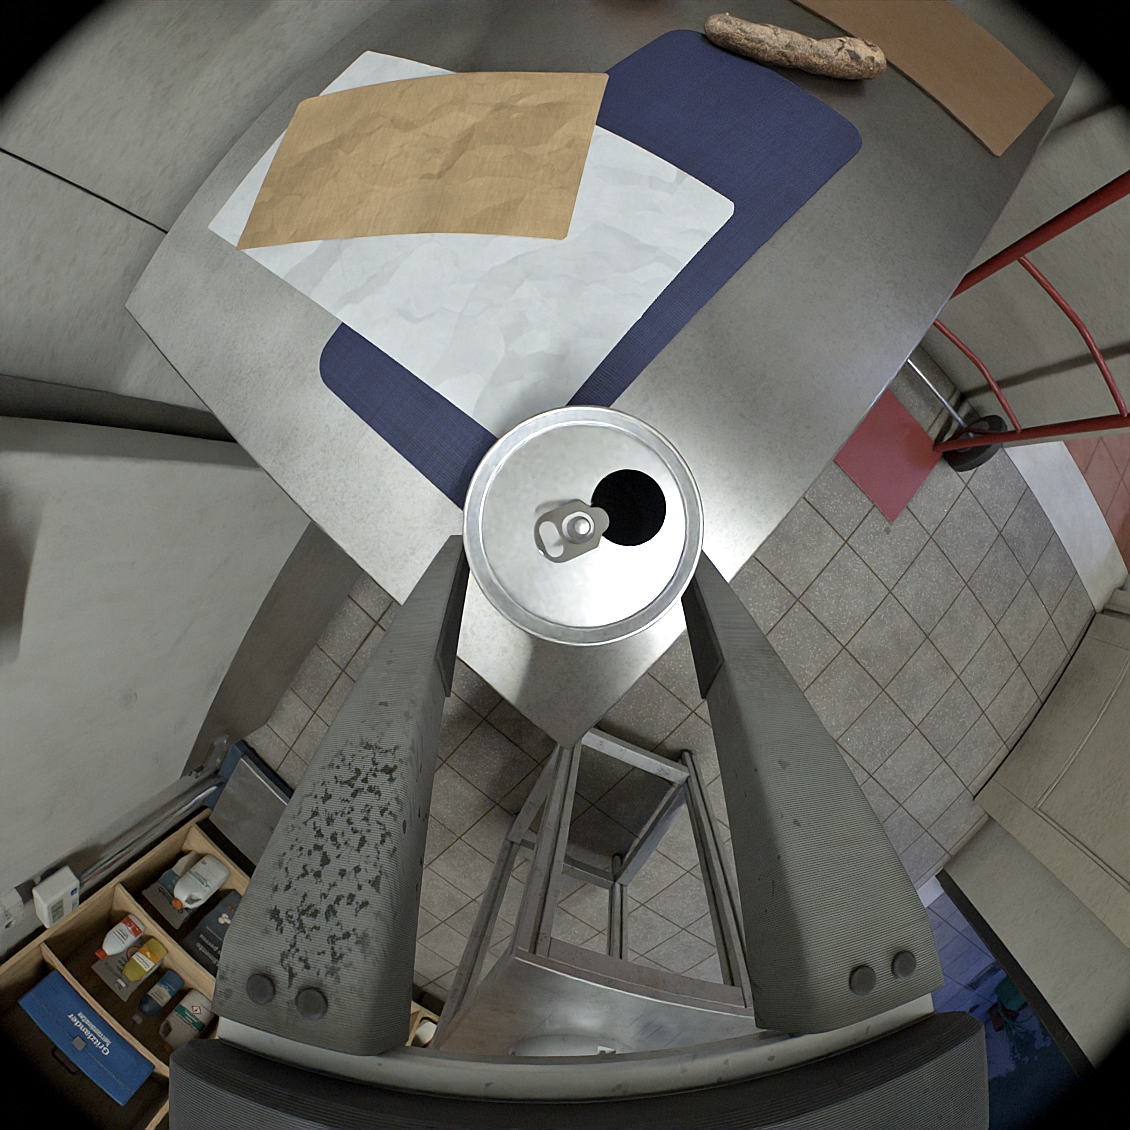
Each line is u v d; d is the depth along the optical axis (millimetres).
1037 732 1011
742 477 247
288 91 238
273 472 278
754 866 67
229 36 162
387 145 238
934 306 217
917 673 1101
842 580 1099
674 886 1262
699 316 238
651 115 219
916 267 215
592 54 215
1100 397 557
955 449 928
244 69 201
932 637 1084
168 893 1126
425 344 253
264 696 1160
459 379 254
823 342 231
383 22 221
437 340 252
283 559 792
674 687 1182
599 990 421
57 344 248
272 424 274
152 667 592
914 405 1015
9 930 456
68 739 452
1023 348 680
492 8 213
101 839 811
